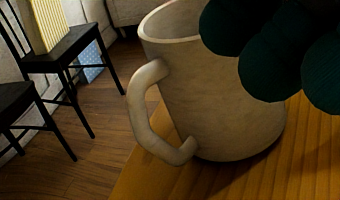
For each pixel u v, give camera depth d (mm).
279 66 56
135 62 2072
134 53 2204
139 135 153
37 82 1520
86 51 1893
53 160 1207
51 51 1292
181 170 203
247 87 59
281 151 209
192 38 161
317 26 55
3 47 1279
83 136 1388
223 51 71
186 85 173
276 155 206
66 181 1080
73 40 1359
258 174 193
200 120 183
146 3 2309
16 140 1061
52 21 1351
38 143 1331
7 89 995
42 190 1034
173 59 166
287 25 56
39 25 1229
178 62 167
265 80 56
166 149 169
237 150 195
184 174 199
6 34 1206
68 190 1032
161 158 168
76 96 1764
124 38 2499
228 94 177
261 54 57
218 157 197
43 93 1562
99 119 1520
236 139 191
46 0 1302
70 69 1879
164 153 168
